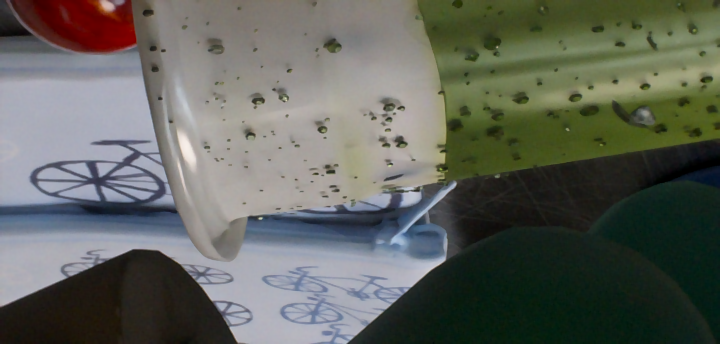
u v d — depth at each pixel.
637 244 0.162
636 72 0.224
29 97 0.375
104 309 0.090
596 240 0.107
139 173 0.425
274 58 0.218
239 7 0.215
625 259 0.106
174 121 0.215
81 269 0.471
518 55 0.221
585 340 0.099
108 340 0.089
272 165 0.231
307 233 0.437
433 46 0.219
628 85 0.225
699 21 0.219
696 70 0.224
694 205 0.164
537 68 0.222
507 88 0.224
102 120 0.387
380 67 0.221
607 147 0.241
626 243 0.163
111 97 0.374
